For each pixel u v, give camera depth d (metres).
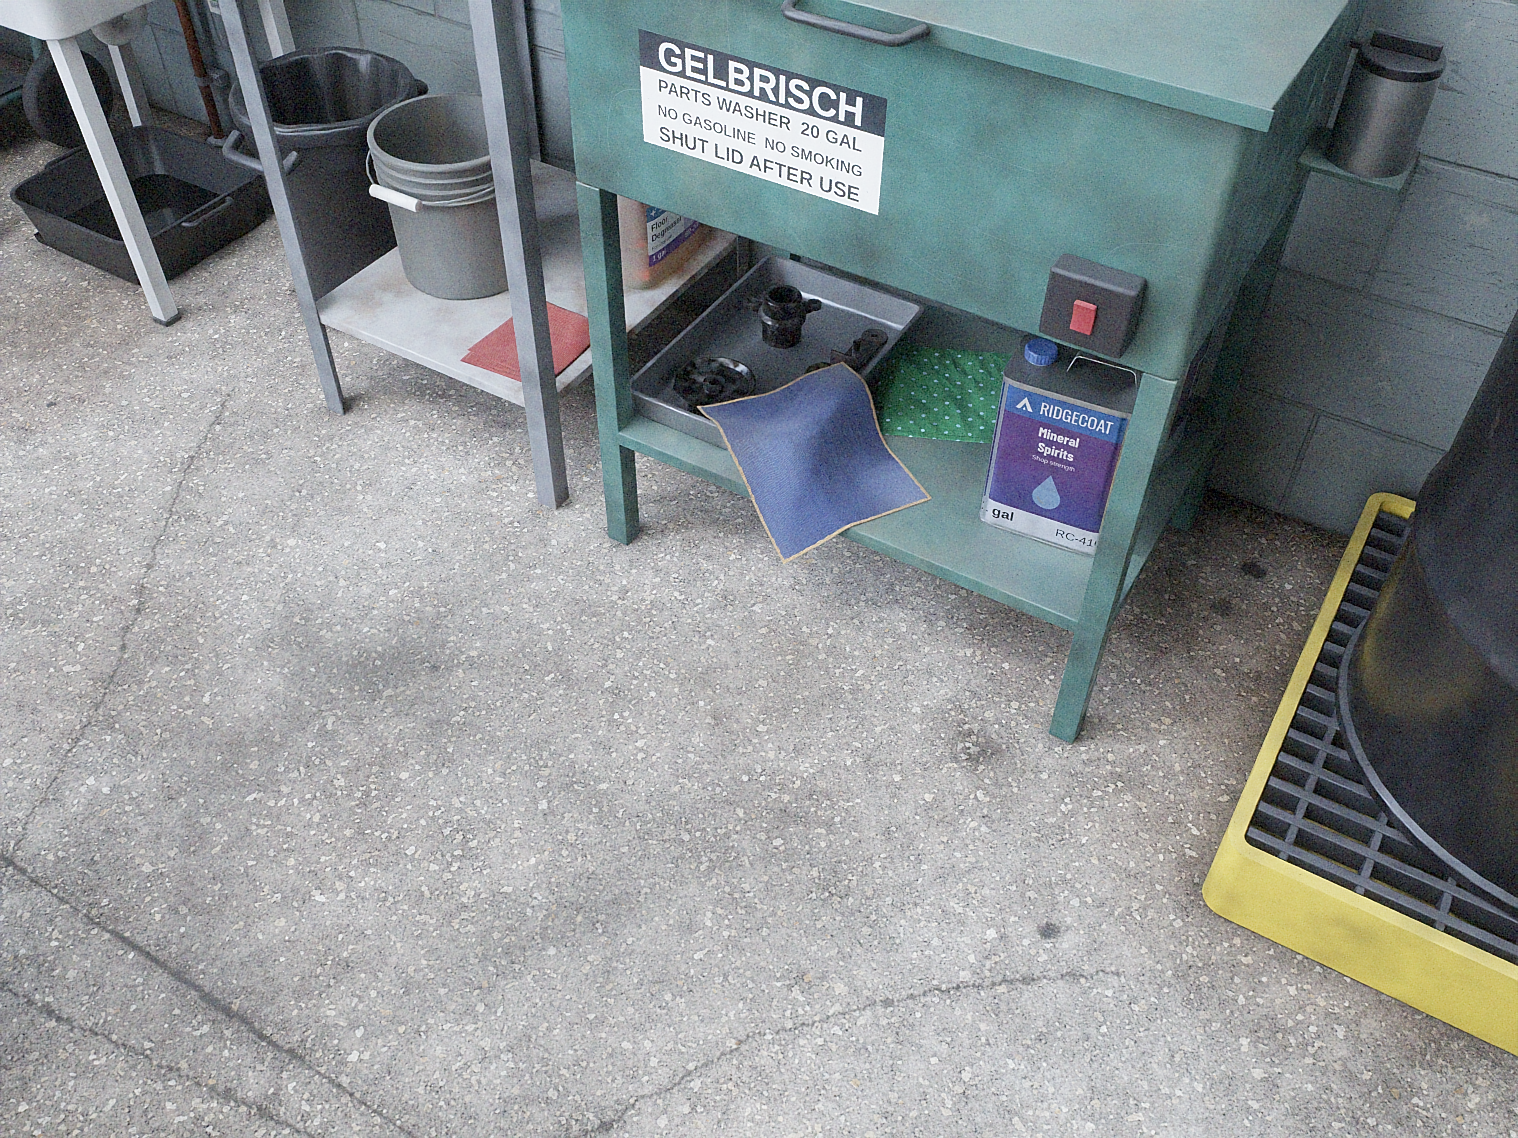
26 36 3.117
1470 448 1.402
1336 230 1.820
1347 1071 1.505
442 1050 1.508
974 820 1.731
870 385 1.996
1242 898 1.594
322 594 1.991
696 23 1.421
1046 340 1.646
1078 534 1.731
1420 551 1.479
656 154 1.559
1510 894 1.489
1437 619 1.453
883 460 1.875
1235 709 1.864
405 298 2.173
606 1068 1.496
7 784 1.748
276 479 2.165
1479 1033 1.525
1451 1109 1.477
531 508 2.126
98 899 1.634
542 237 2.305
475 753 1.793
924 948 1.603
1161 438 1.447
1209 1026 1.540
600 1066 1.497
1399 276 1.814
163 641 1.923
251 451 2.212
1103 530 1.560
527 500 2.139
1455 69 1.627
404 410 2.291
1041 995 1.564
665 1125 1.453
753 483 1.823
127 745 1.794
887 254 1.476
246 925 1.612
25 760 1.775
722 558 2.055
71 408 2.283
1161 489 1.845
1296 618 1.985
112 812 1.721
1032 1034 1.530
